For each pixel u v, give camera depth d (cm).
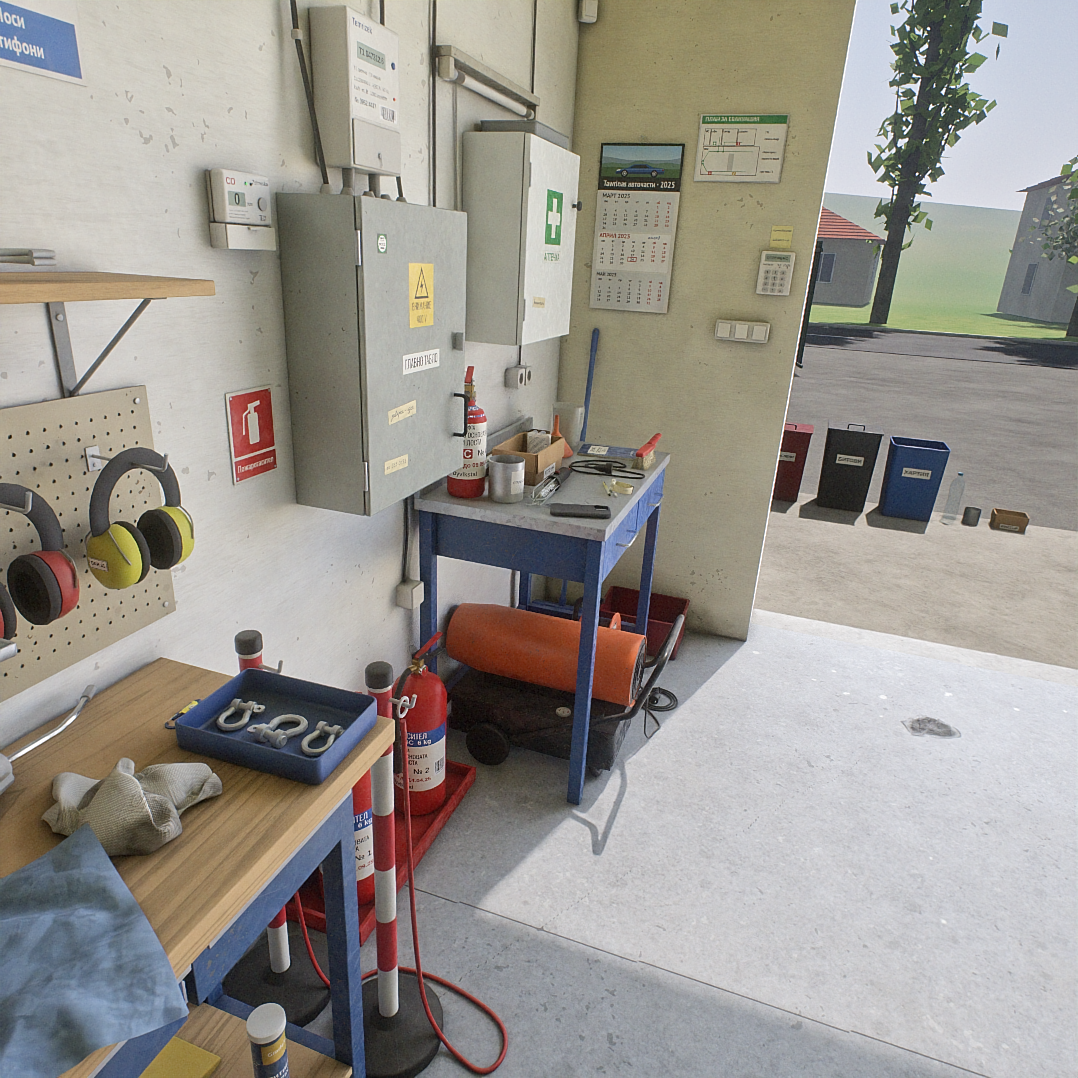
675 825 221.5
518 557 209.7
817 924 190.7
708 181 277.6
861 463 507.1
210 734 105.2
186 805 96.8
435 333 171.3
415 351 164.0
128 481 119.3
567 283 249.7
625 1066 154.7
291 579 166.4
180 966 79.3
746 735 265.8
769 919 191.4
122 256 112.8
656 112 276.3
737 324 286.2
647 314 300.7
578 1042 158.9
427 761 211.2
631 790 235.1
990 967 181.4
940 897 201.1
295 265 144.7
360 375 158.0
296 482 161.6
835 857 212.8
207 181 125.1
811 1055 158.9
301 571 169.4
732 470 309.4
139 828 88.6
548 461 232.7
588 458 261.3
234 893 86.1
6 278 84.7
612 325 306.9
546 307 234.2
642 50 271.4
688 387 304.6
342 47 141.1
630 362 309.3
